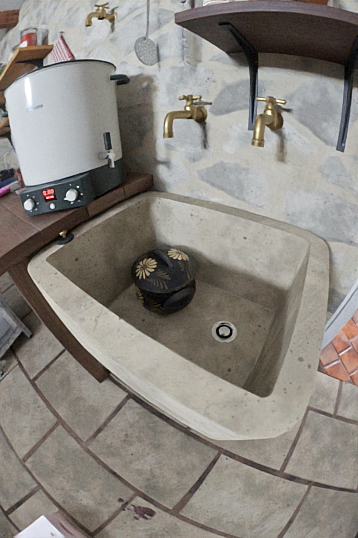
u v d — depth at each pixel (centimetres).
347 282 51.5
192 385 23.3
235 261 66.0
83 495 46.5
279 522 33.3
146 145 66.0
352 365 88.6
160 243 82.1
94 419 78.2
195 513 43.9
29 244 42.3
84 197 47.7
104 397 87.8
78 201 48.0
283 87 32.8
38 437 64.9
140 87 51.6
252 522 36.6
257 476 55.3
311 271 38.3
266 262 59.2
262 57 29.8
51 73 26.9
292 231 50.6
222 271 71.6
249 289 68.9
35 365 97.4
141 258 65.2
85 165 46.9
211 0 14.2
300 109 34.2
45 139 37.5
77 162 45.0
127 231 67.8
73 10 31.4
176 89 47.1
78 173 48.6
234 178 56.6
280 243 53.2
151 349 27.4
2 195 80.7
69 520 33.1
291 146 41.6
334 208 43.6
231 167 55.0
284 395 21.0
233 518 40.0
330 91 26.8
